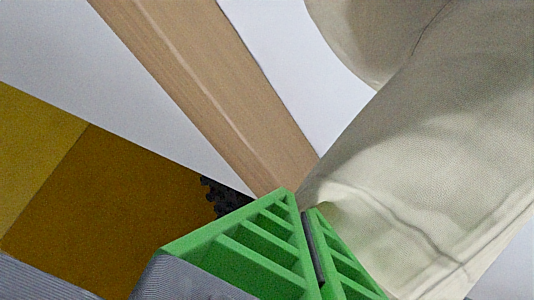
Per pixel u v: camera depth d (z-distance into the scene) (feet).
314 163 1.285
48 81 1.805
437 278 0.461
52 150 3.395
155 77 1.052
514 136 0.416
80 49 1.455
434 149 0.421
